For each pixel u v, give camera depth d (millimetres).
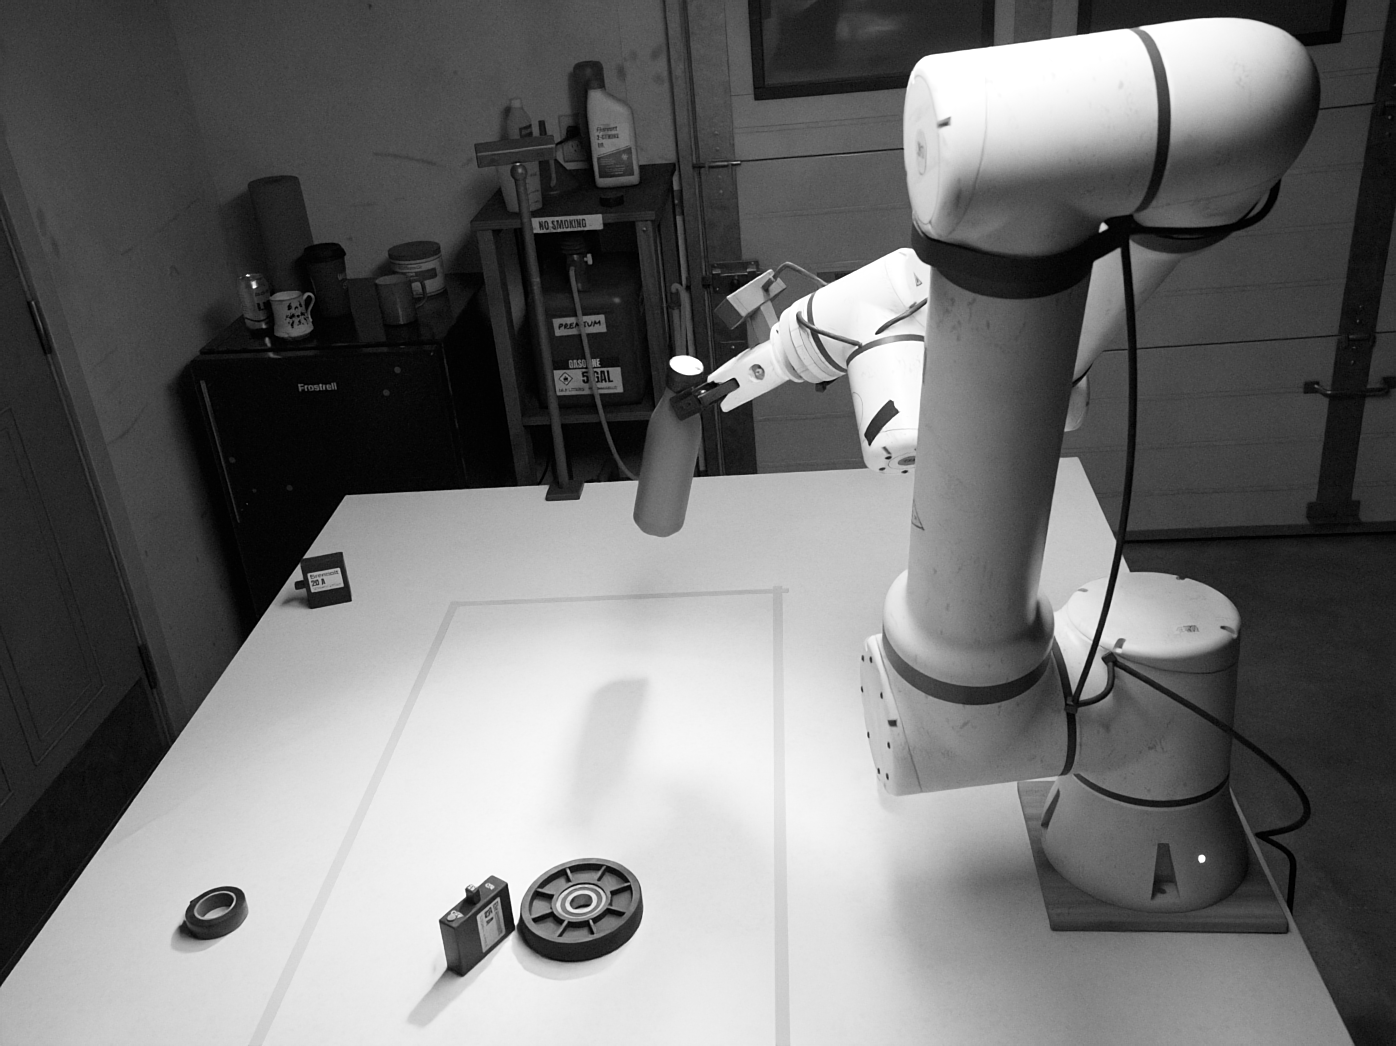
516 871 1546
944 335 1045
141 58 3224
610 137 3162
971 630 1226
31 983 1475
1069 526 2160
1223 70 919
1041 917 1419
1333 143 3239
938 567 1194
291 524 3224
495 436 3479
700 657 1908
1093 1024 1297
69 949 1513
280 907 1534
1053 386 1056
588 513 2350
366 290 3449
